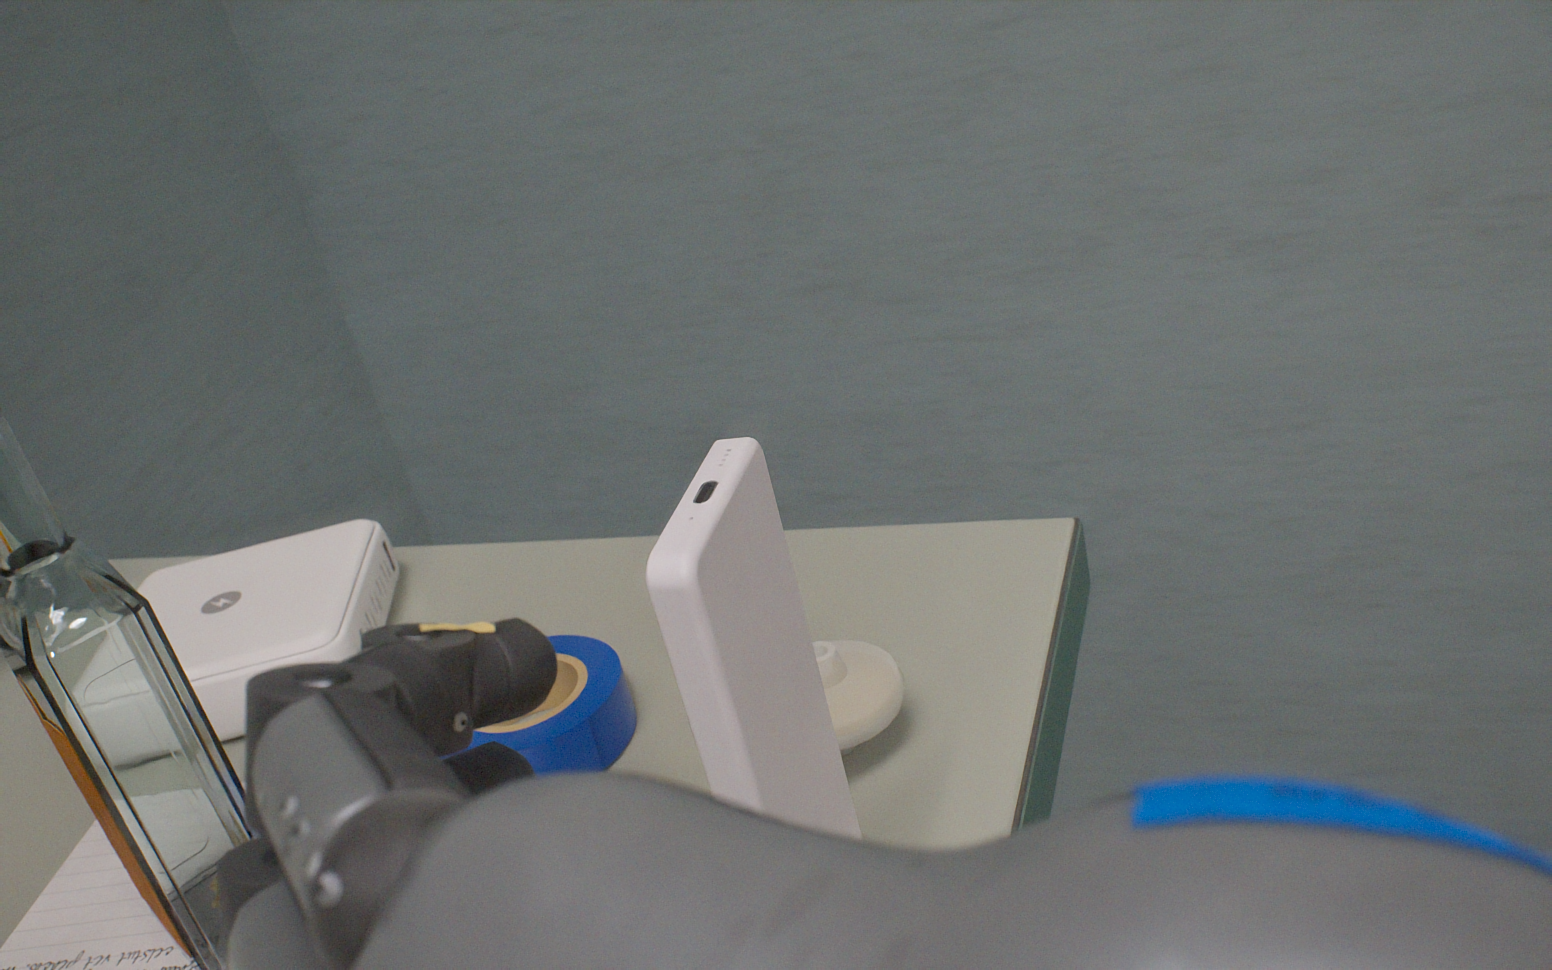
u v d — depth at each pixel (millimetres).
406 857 116
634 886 102
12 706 530
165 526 1070
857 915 95
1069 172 1031
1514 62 912
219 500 1125
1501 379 1016
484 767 206
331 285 1272
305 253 1240
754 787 266
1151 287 1057
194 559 615
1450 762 1190
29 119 974
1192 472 1123
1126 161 1015
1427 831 87
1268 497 1115
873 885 97
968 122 1034
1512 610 1104
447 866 110
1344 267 1008
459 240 1211
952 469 1185
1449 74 926
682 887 101
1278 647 1181
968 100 1025
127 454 1039
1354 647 1161
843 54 1035
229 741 473
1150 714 1253
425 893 110
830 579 481
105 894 411
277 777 141
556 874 105
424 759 135
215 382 1128
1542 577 1083
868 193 1083
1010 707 397
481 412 1298
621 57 1085
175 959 378
